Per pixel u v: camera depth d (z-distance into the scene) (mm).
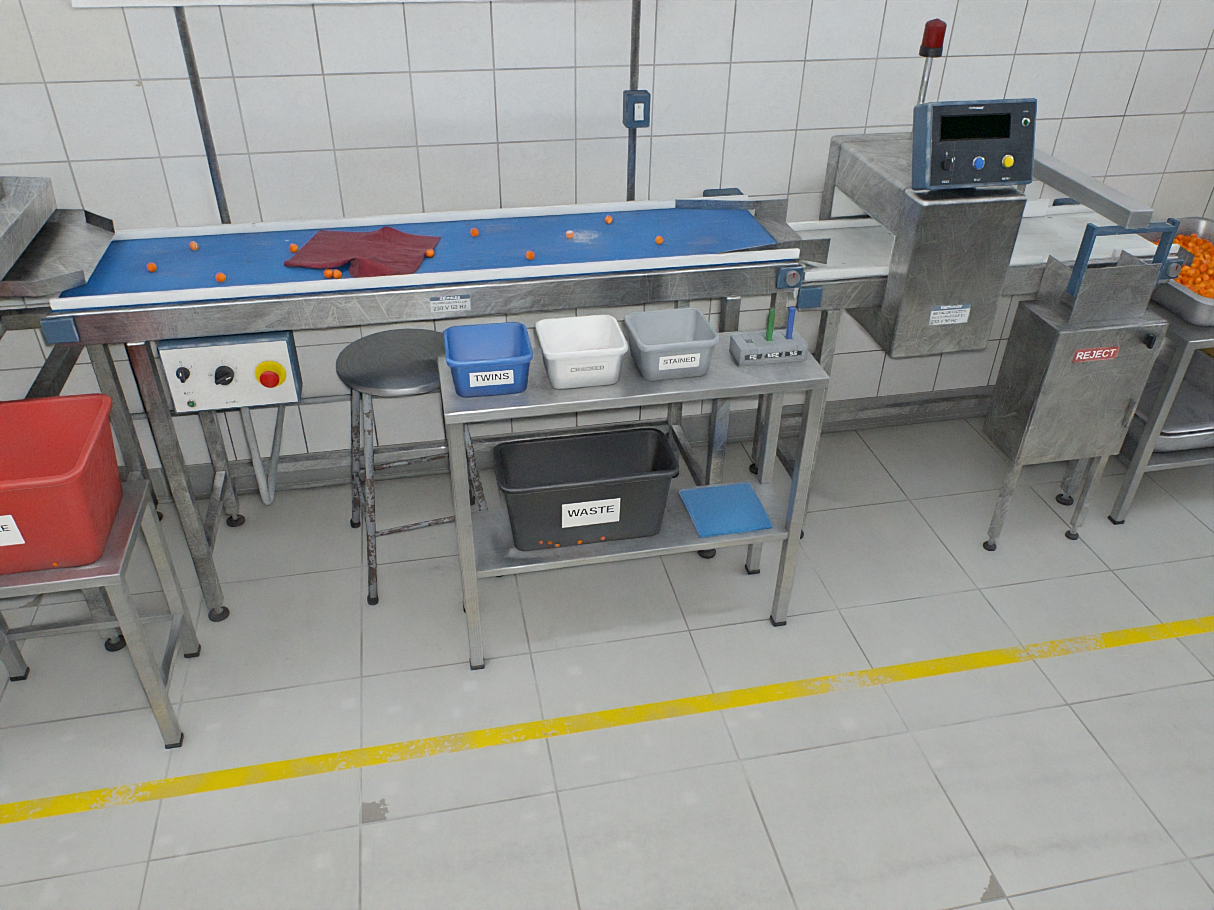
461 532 2011
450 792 1970
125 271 2042
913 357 3045
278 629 2347
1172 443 2678
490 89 2314
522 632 2354
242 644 2304
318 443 2765
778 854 1867
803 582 2526
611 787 1988
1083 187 2283
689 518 2259
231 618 2376
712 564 2579
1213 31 2630
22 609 2389
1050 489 2894
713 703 2178
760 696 2198
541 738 2088
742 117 2485
